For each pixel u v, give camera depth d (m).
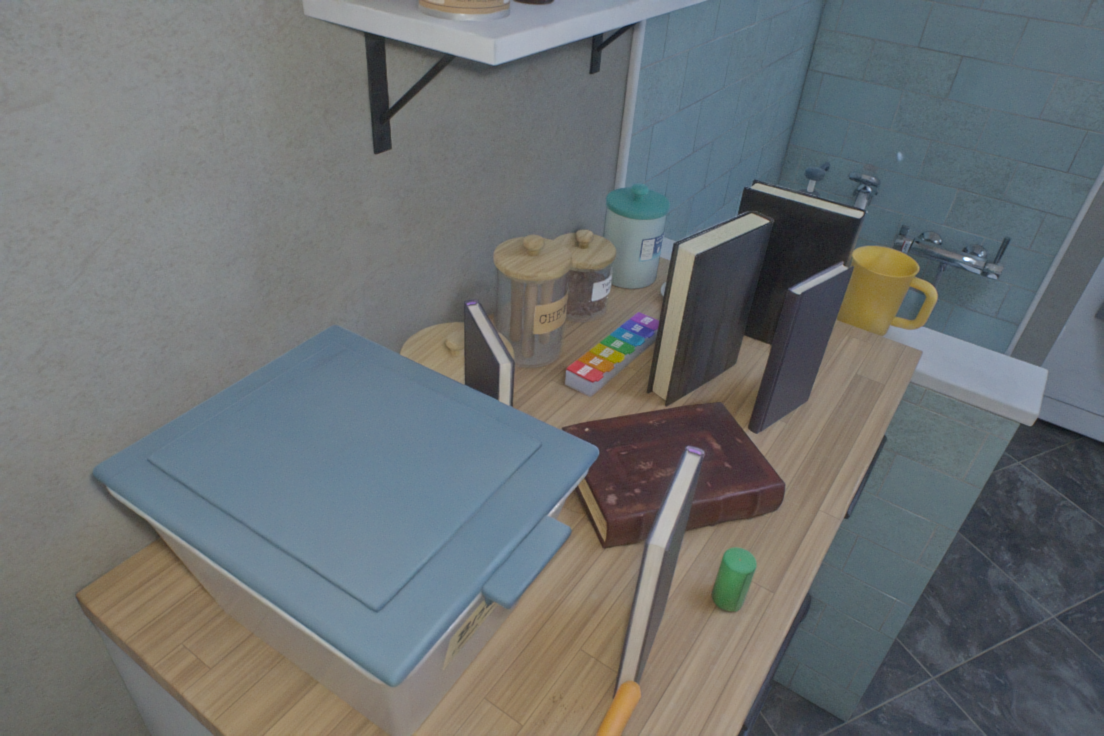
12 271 0.529
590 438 0.820
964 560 1.938
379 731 0.592
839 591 1.404
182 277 0.644
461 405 0.622
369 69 0.724
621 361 0.974
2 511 0.590
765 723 1.550
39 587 0.644
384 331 0.904
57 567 0.651
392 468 0.558
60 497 0.628
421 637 0.451
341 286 0.812
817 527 0.795
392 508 0.527
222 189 0.644
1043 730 1.577
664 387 0.941
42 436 0.594
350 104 0.726
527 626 0.677
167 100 0.574
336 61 0.692
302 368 0.648
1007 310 1.918
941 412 1.126
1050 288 1.847
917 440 1.170
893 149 1.895
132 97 0.552
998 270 1.820
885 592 1.345
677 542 0.576
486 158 0.941
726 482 0.779
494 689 0.626
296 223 0.726
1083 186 1.703
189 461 0.551
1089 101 1.625
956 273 1.947
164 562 0.707
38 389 0.577
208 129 0.612
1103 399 2.271
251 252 0.695
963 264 1.858
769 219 0.905
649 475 0.780
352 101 0.726
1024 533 2.028
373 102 0.744
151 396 0.664
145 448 0.564
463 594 0.478
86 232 0.561
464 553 0.504
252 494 0.529
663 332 0.908
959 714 1.594
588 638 0.671
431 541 0.505
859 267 1.125
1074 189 1.715
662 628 0.684
